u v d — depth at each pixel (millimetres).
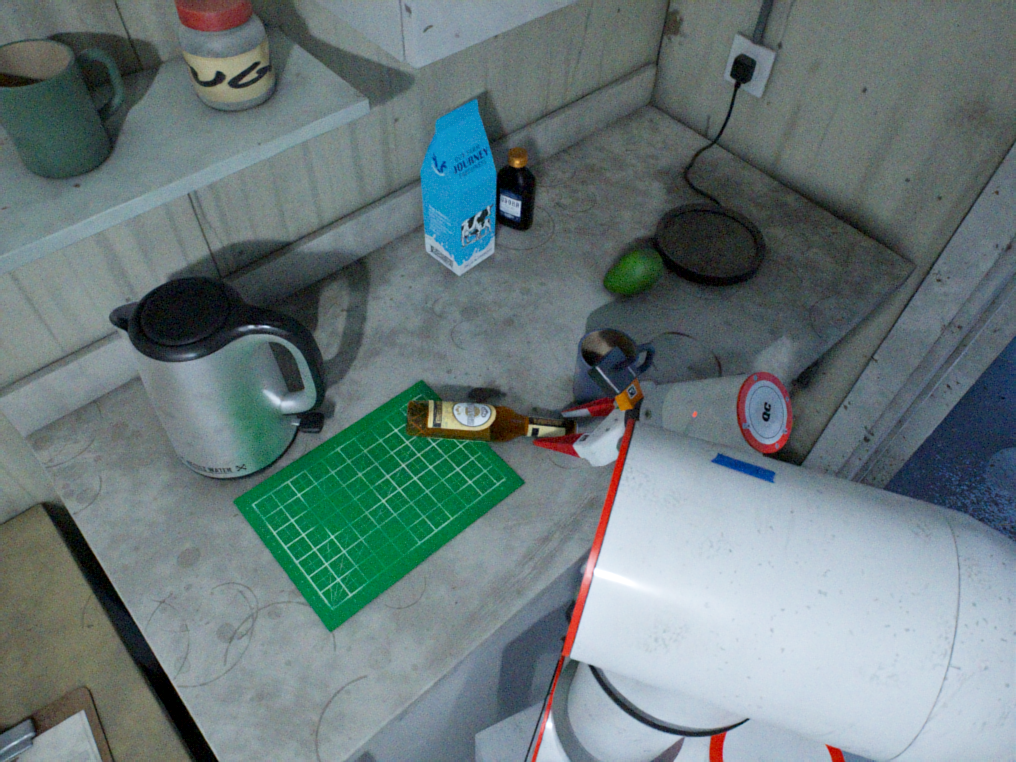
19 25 725
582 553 933
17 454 1034
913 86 1141
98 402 1041
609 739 536
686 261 1228
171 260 1007
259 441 925
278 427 945
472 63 1154
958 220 1195
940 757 297
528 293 1195
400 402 1055
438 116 1175
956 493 2043
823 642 294
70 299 942
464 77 1161
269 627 863
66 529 1186
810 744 652
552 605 1124
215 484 971
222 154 741
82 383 1011
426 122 1166
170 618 865
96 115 704
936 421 1684
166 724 936
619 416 881
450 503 963
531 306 1178
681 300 1197
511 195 1227
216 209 1006
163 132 759
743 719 381
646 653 314
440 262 1229
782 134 1356
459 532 939
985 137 1102
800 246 1284
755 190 1370
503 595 896
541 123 1335
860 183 1290
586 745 605
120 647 990
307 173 1071
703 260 1231
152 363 798
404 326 1144
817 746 651
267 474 982
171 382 812
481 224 1170
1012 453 2125
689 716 361
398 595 891
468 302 1178
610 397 854
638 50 1420
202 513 946
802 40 1236
